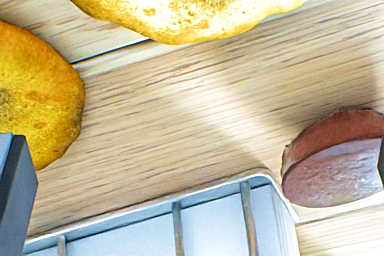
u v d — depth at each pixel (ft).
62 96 0.734
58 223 1.055
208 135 0.885
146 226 1.036
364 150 0.820
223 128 0.874
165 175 0.961
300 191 0.892
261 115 0.857
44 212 1.020
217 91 0.807
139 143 0.886
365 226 1.169
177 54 0.744
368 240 1.221
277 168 0.973
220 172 0.968
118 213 1.027
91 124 0.840
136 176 0.956
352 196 0.933
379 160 0.370
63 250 1.055
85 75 0.759
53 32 0.697
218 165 0.951
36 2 0.660
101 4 0.621
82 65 0.748
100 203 1.013
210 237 0.986
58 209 1.016
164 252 1.006
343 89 0.827
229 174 0.975
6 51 0.671
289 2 0.642
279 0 0.635
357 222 1.152
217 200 1.005
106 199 1.004
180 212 1.002
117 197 1.002
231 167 0.959
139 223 1.043
